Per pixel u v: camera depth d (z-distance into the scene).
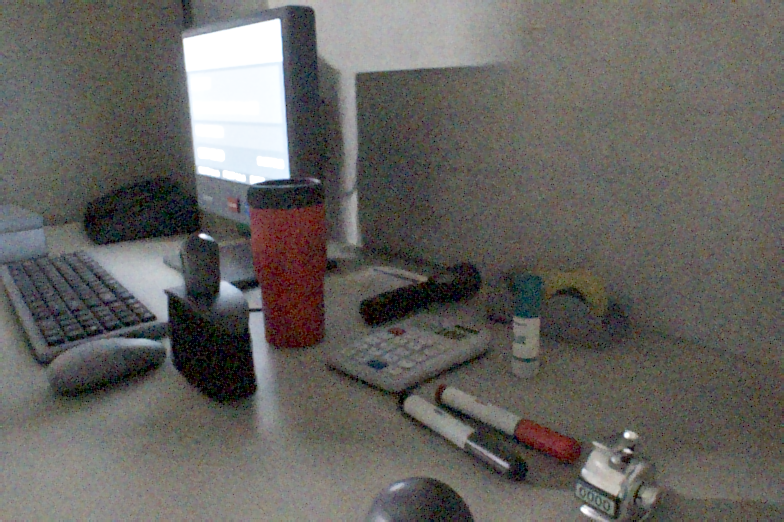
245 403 0.572
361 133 1.101
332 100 1.152
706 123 0.644
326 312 0.806
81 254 1.033
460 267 0.832
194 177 1.634
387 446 0.497
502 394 0.578
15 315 0.822
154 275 0.994
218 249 0.584
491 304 0.763
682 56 0.651
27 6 1.346
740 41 0.606
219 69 0.974
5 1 1.321
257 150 0.922
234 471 0.468
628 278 0.743
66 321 0.732
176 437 0.517
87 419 0.550
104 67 1.458
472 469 0.464
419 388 0.593
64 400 0.585
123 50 1.477
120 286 0.850
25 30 1.351
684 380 0.597
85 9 1.414
